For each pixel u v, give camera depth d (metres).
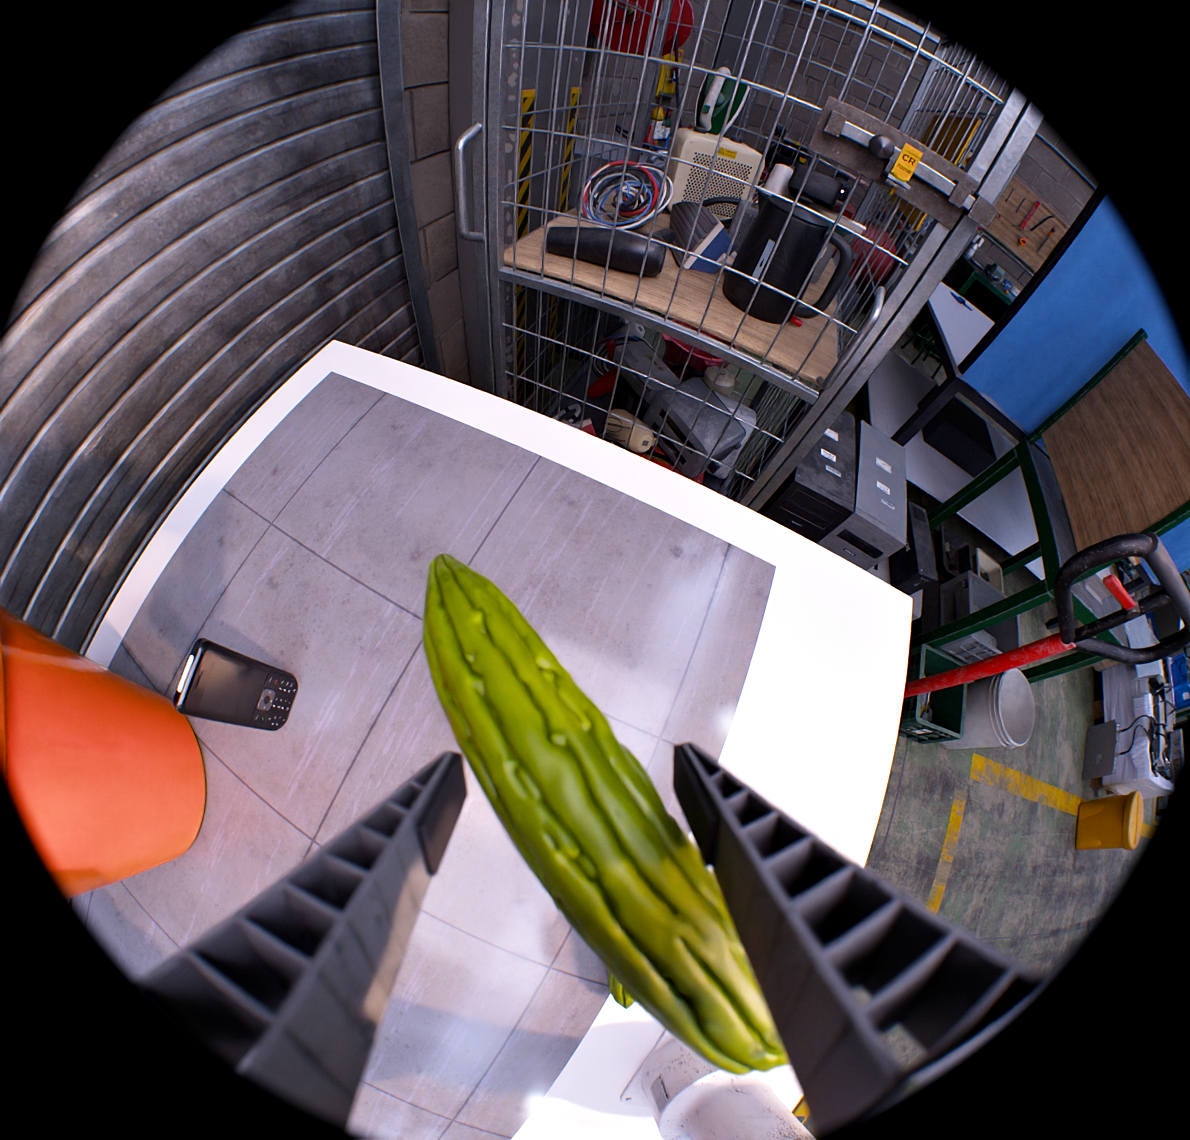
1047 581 0.766
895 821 1.126
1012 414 0.978
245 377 0.606
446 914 0.263
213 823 0.251
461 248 1.057
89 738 0.139
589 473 0.473
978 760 1.246
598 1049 0.215
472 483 0.445
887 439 1.128
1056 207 1.259
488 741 0.086
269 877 0.243
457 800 0.088
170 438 0.496
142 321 0.350
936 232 0.304
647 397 1.251
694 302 0.644
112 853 0.126
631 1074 0.201
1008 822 1.114
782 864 0.051
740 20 1.327
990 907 0.928
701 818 0.073
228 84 0.214
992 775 1.217
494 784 0.083
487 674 0.095
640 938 0.063
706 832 0.069
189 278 0.389
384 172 0.613
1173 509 0.364
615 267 0.647
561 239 0.624
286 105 0.325
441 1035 0.203
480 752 0.086
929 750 1.256
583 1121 0.165
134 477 0.447
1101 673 1.556
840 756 0.365
